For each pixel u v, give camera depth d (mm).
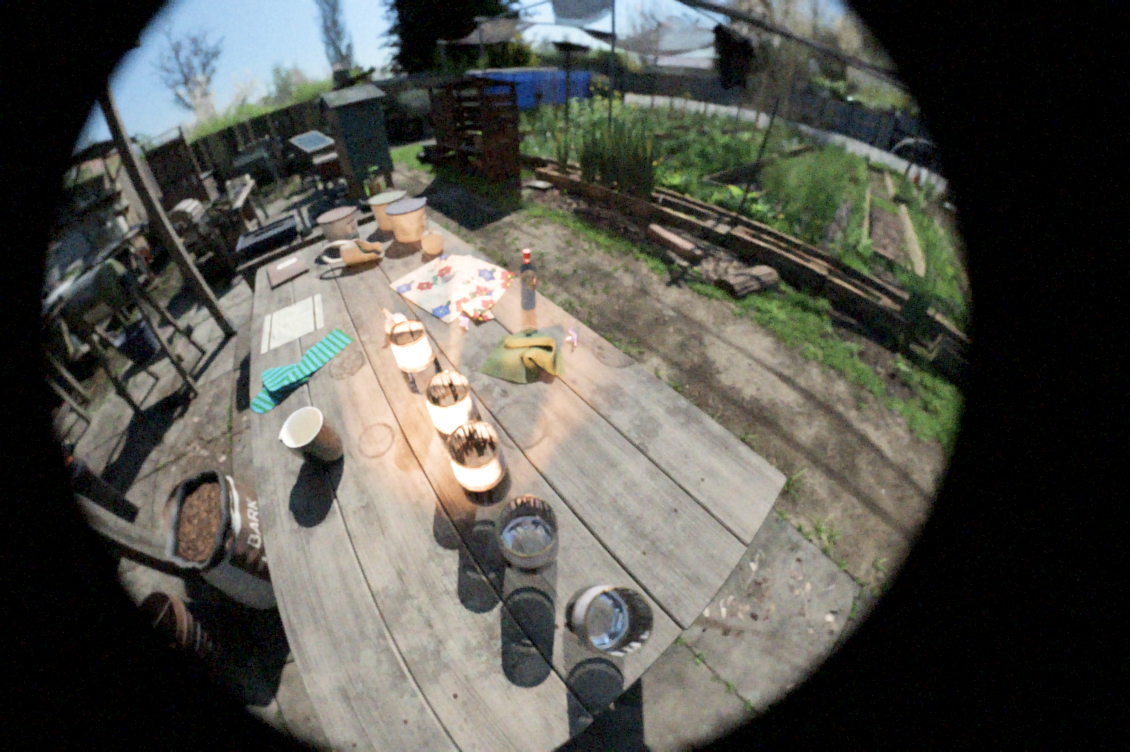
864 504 810
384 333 730
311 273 1008
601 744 467
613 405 533
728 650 607
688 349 1615
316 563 353
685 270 2214
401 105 8419
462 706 224
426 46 14560
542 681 245
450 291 804
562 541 374
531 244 2669
